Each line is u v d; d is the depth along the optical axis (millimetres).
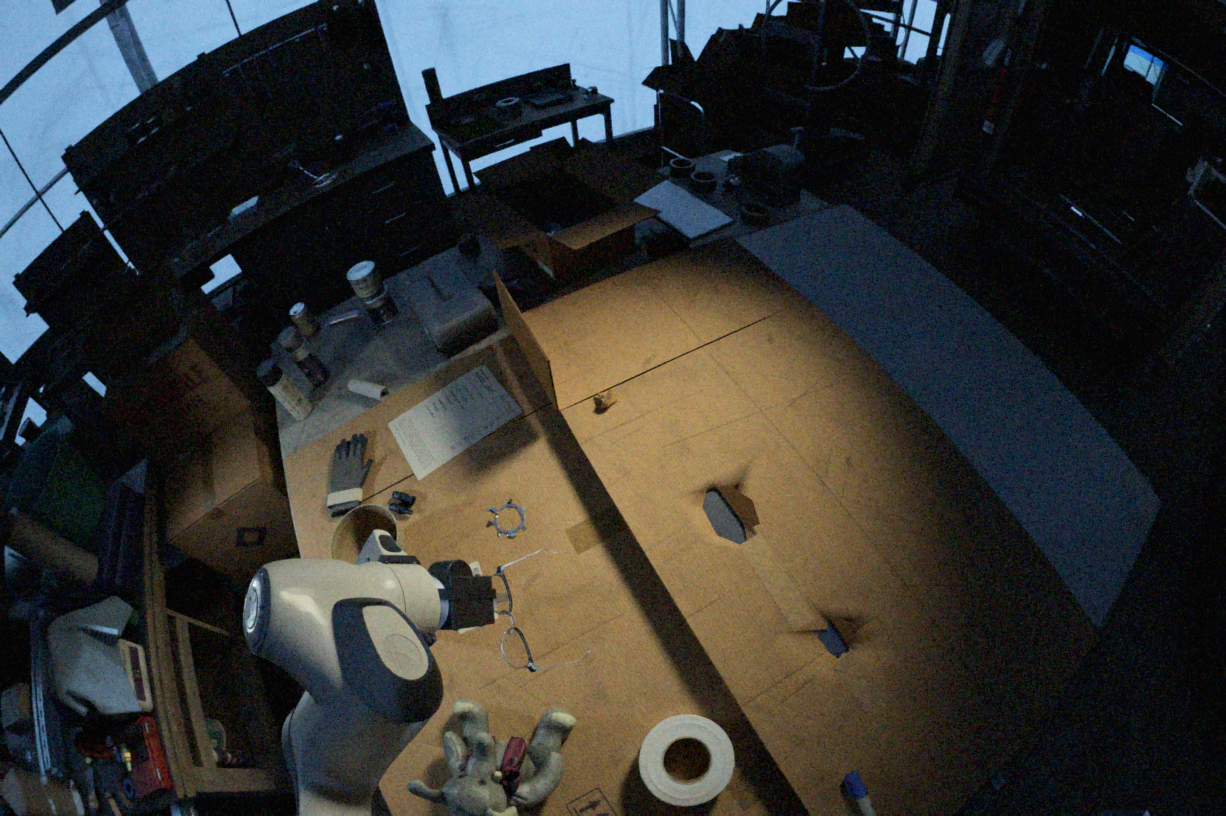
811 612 771
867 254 1335
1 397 1472
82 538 788
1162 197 2371
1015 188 2318
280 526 1225
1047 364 2234
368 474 1049
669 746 707
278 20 1587
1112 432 1926
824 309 1197
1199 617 1225
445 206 2548
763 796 641
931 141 1899
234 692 1127
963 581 763
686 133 3222
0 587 560
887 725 642
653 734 678
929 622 731
